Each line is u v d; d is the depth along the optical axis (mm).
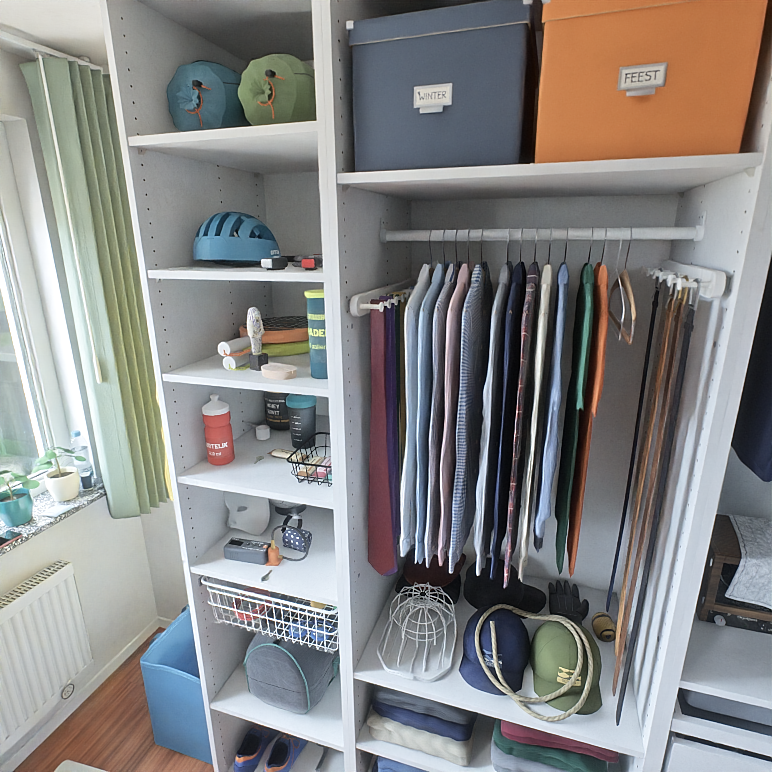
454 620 1441
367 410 1269
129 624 2283
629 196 1309
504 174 881
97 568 2086
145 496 1942
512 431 1313
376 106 939
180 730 1801
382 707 1391
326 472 1247
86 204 1602
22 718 1714
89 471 1976
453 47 873
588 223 1357
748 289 812
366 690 1475
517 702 1239
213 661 1576
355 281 1116
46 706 1797
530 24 837
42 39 1488
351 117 1019
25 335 1826
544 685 1281
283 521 1648
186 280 1312
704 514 934
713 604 1172
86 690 2071
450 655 1392
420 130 926
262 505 1609
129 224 1768
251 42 1327
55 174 1625
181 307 1303
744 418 1059
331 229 1005
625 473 1516
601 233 1092
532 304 1021
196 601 1468
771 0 785
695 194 1121
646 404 1439
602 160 828
